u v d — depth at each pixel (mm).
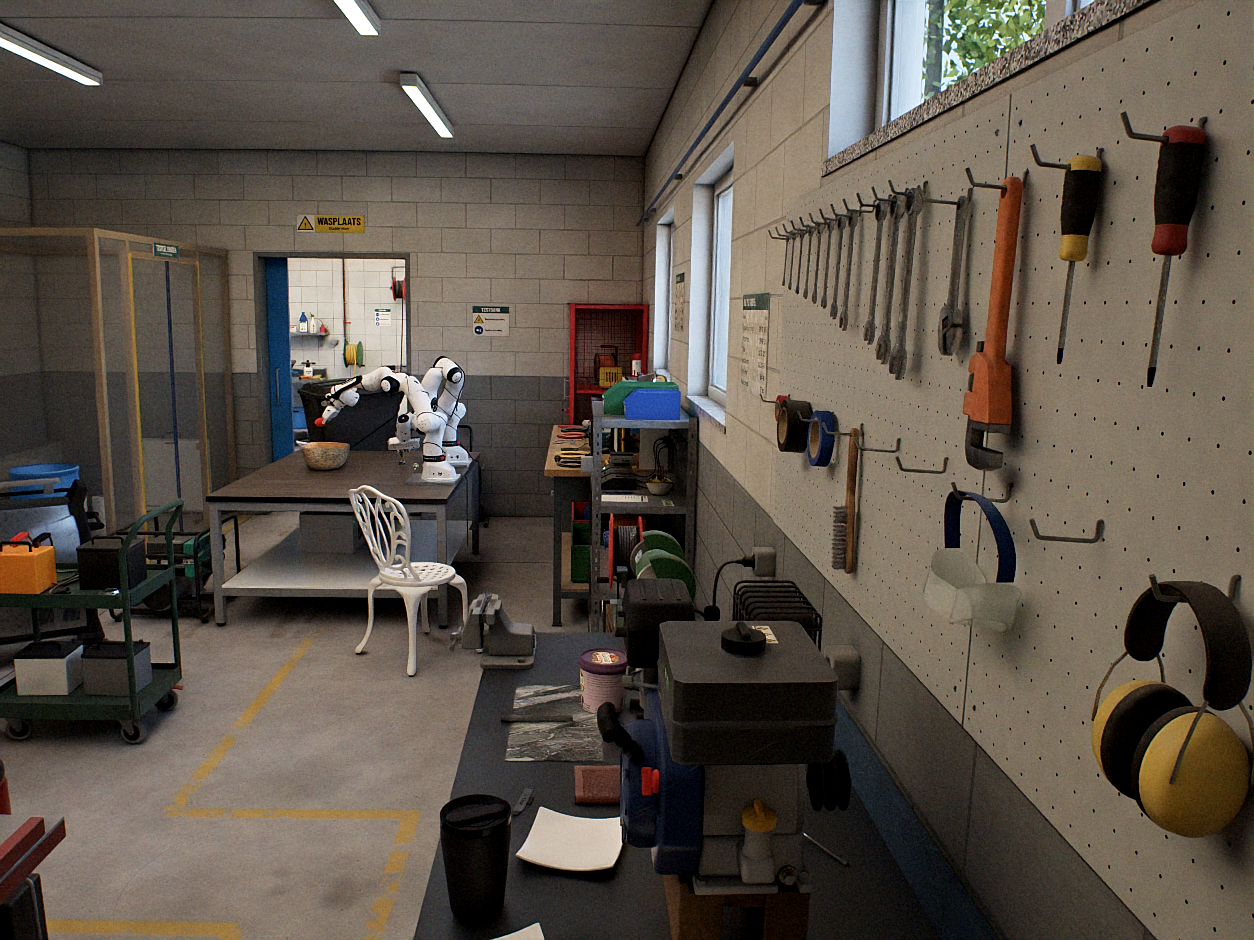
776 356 2562
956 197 1284
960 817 1299
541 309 7873
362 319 12118
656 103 5720
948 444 1309
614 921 1336
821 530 1989
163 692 3951
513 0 3824
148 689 3910
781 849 1198
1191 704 753
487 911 1321
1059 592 999
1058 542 1003
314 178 7618
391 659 4791
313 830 3193
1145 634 776
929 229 1385
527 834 1559
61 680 3806
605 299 7883
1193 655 773
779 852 1198
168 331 7762
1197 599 696
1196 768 679
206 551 5328
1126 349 878
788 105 2429
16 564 3626
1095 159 904
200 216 7624
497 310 7854
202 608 5336
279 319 8004
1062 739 986
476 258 7781
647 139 6940
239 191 7607
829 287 1941
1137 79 856
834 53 2008
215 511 5109
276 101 5766
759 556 2541
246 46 4524
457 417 6240
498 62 4812
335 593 5209
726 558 3376
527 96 5586
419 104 5478
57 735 3830
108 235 5687
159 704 4090
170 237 7640
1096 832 914
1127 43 871
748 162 3004
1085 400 951
